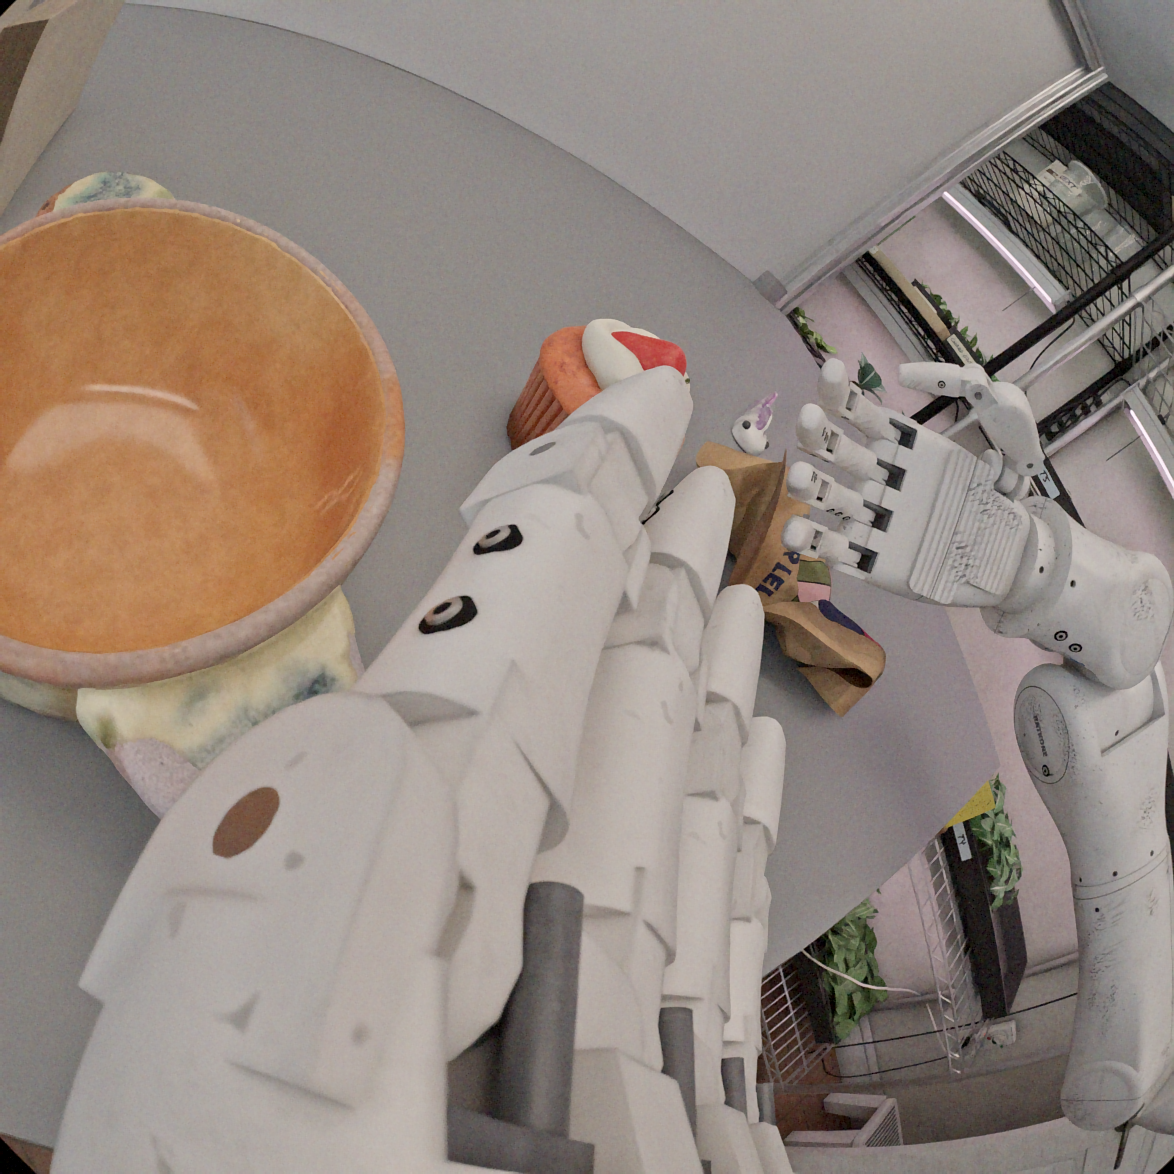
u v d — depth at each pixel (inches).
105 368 4.65
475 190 14.98
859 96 22.59
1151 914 7.14
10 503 3.57
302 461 5.66
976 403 8.18
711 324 22.52
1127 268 23.69
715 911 2.14
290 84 11.72
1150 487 35.37
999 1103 31.49
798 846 10.05
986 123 23.12
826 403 8.52
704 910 2.11
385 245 10.64
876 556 9.89
